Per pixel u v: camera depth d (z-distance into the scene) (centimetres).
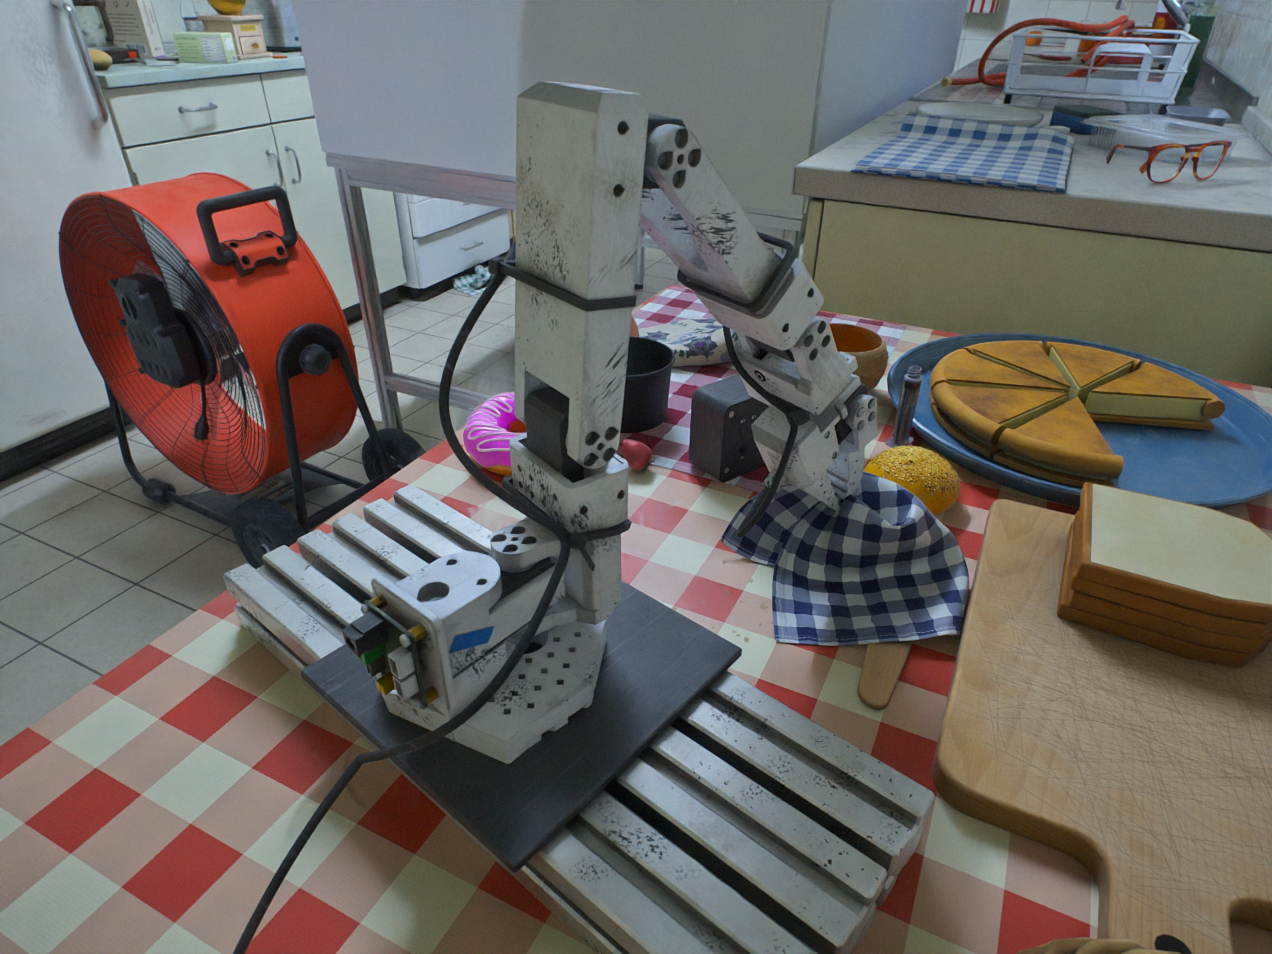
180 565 173.3
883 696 43.8
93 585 167.2
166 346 157.0
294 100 243.8
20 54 174.1
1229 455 67.6
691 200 30.3
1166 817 36.2
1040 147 109.3
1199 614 43.2
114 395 183.5
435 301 315.4
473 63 149.1
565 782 34.0
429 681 33.3
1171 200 88.2
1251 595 42.7
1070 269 94.5
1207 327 91.2
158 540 180.7
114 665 148.1
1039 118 124.0
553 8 137.3
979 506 60.7
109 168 196.4
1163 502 50.3
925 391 77.3
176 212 145.7
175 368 159.5
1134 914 32.4
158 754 40.4
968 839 37.1
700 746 36.4
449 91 154.3
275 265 151.6
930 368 81.9
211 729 41.8
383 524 51.2
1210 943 31.5
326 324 158.9
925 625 47.9
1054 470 63.3
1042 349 78.7
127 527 184.8
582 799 33.3
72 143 187.6
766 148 132.9
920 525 50.2
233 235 148.7
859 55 140.8
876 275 105.0
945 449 65.6
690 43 130.1
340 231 272.9
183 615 159.9
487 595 33.3
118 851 36.0
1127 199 88.4
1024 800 36.9
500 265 32.6
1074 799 37.0
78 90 186.0
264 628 45.9
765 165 134.3
